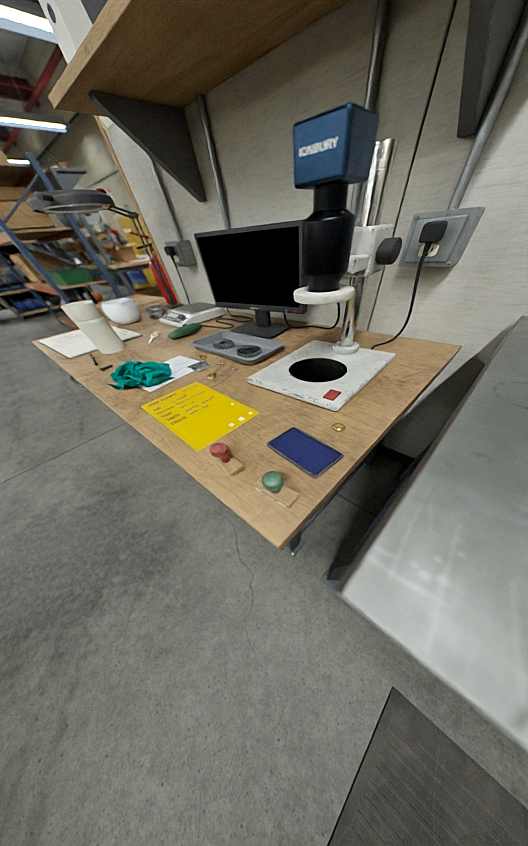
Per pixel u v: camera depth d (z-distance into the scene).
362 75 0.392
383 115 0.408
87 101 0.518
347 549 0.819
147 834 0.455
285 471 0.321
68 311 0.624
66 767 0.522
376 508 0.926
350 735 0.522
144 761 0.519
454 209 0.402
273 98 0.478
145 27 0.357
